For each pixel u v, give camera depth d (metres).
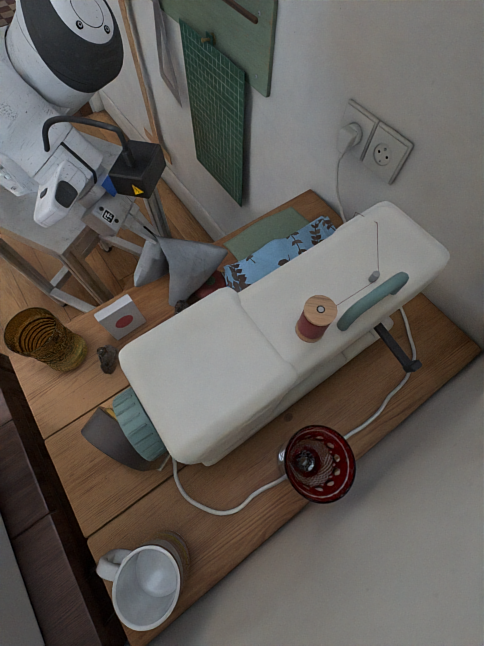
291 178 0.824
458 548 0.198
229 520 0.479
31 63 0.341
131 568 0.424
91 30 0.316
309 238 0.686
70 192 0.391
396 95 0.490
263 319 0.300
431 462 0.333
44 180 0.395
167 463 0.510
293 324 0.298
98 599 0.508
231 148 0.940
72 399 0.551
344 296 0.311
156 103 1.315
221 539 0.469
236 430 0.286
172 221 1.671
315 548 0.341
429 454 0.354
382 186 0.602
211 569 0.453
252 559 0.452
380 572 0.229
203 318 0.298
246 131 0.880
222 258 0.532
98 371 0.572
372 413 0.546
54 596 0.439
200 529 0.474
